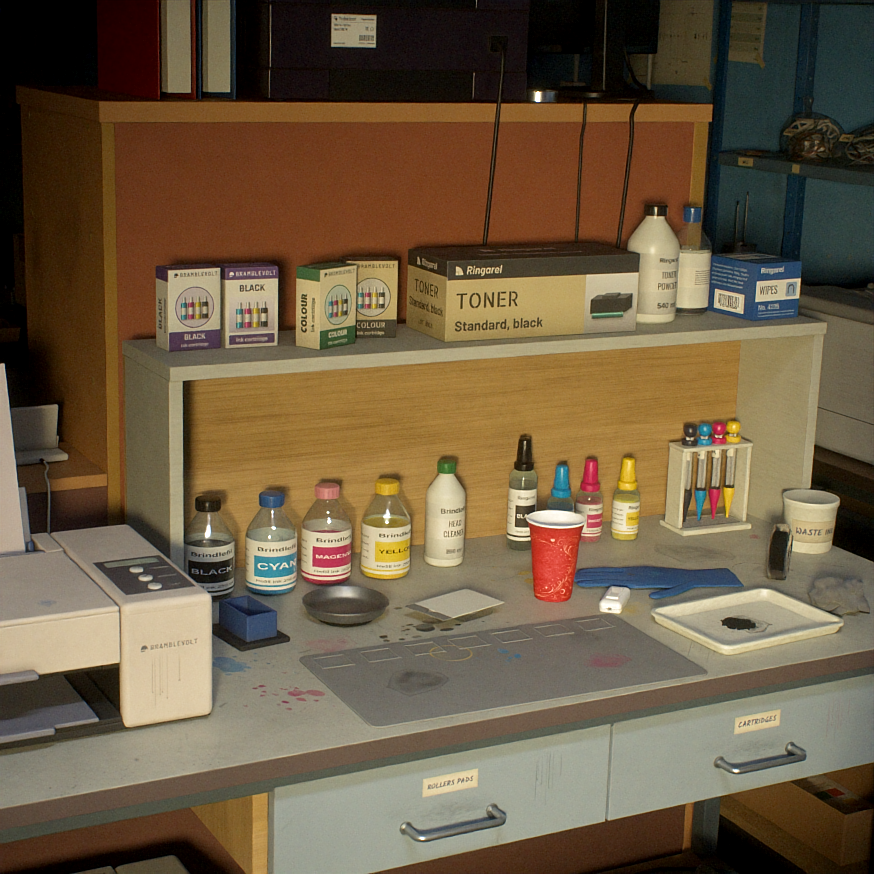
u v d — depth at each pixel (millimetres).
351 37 2464
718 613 2275
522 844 2819
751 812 3204
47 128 2561
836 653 2152
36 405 2759
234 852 1937
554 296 2377
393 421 2472
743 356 2727
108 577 1897
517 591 2347
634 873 2823
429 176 2575
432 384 2488
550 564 2287
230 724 1883
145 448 2219
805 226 4757
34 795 1701
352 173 2516
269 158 2451
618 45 2846
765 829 3138
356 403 2437
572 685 2014
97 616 1801
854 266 4597
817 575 2455
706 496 2771
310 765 1823
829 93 4624
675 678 2045
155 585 1865
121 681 1839
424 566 2442
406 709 1930
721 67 4509
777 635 2162
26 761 1776
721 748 2125
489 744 1960
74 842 2442
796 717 2172
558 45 2803
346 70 2473
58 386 2634
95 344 2443
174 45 2407
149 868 2277
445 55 2540
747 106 4934
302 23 2426
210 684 1882
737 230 5024
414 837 1906
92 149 2373
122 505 2469
